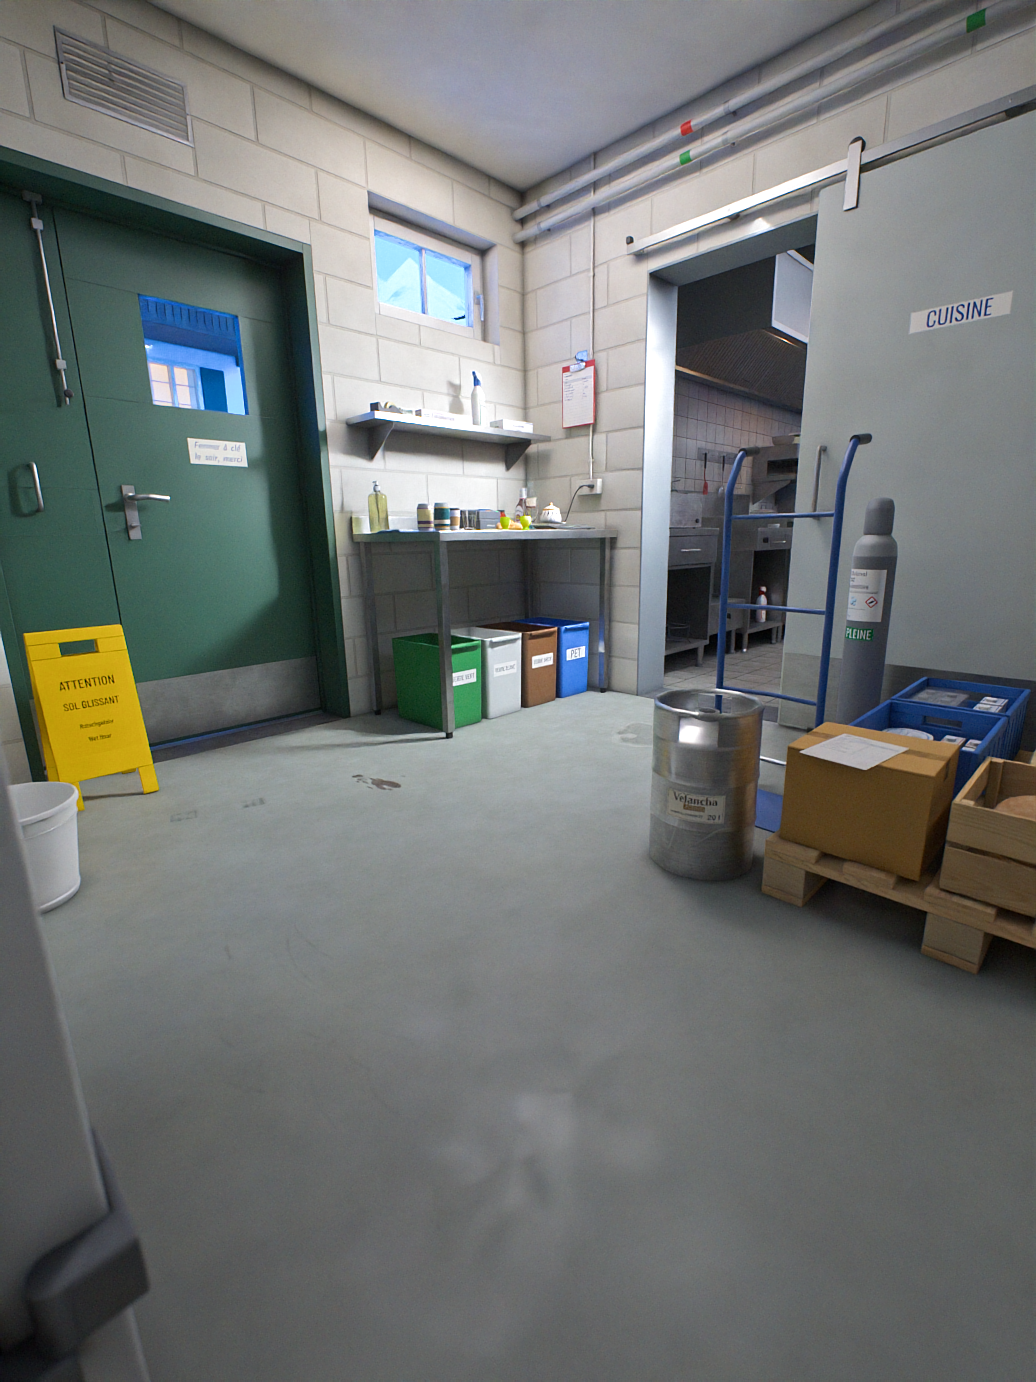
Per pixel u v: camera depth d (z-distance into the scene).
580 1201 0.848
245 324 2.737
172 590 2.697
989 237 2.082
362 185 2.803
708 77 2.582
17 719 2.226
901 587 2.452
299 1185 0.875
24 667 2.377
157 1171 0.898
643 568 3.352
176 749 2.728
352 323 2.871
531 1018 1.174
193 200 2.357
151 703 2.707
